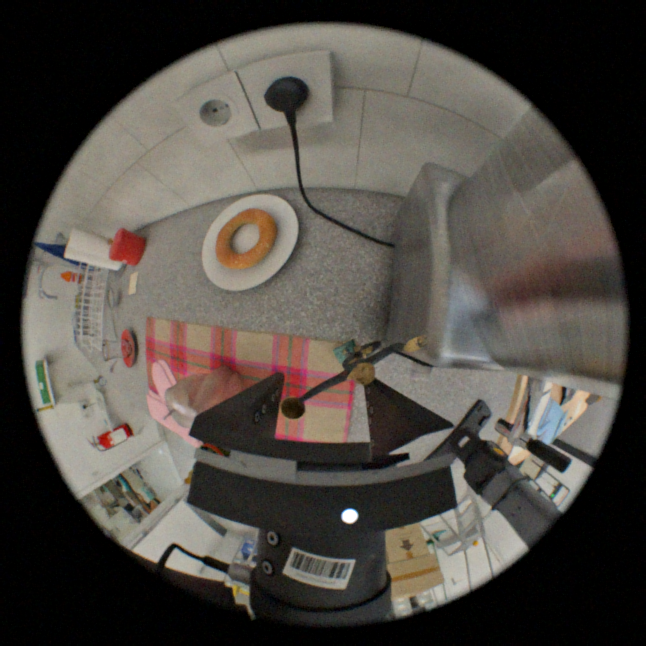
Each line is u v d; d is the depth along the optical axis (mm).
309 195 274
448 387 256
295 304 274
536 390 73
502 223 55
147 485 1342
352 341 261
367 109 99
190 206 287
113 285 319
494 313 85
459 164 141
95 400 523
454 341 114
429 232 129
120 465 534
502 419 107
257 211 245
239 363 278
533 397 74
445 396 256
